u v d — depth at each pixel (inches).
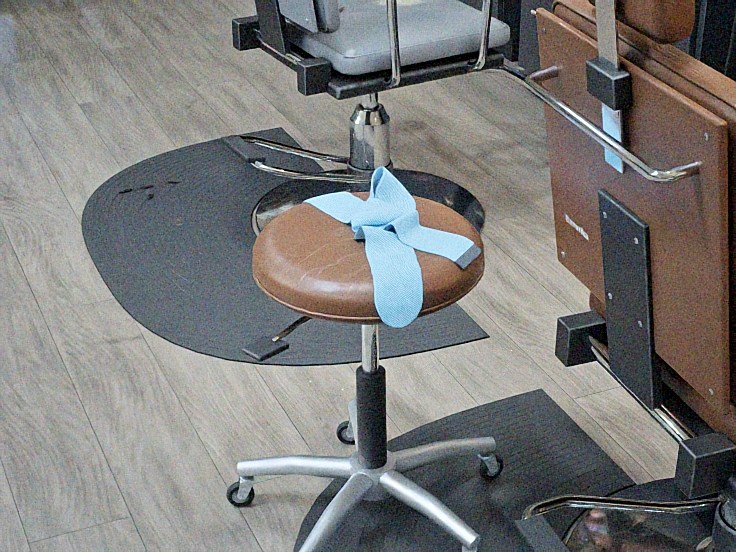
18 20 188.30
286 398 104.94
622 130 64.70
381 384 86.07
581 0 69.19
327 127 153.56
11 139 150.69
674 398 75.10
